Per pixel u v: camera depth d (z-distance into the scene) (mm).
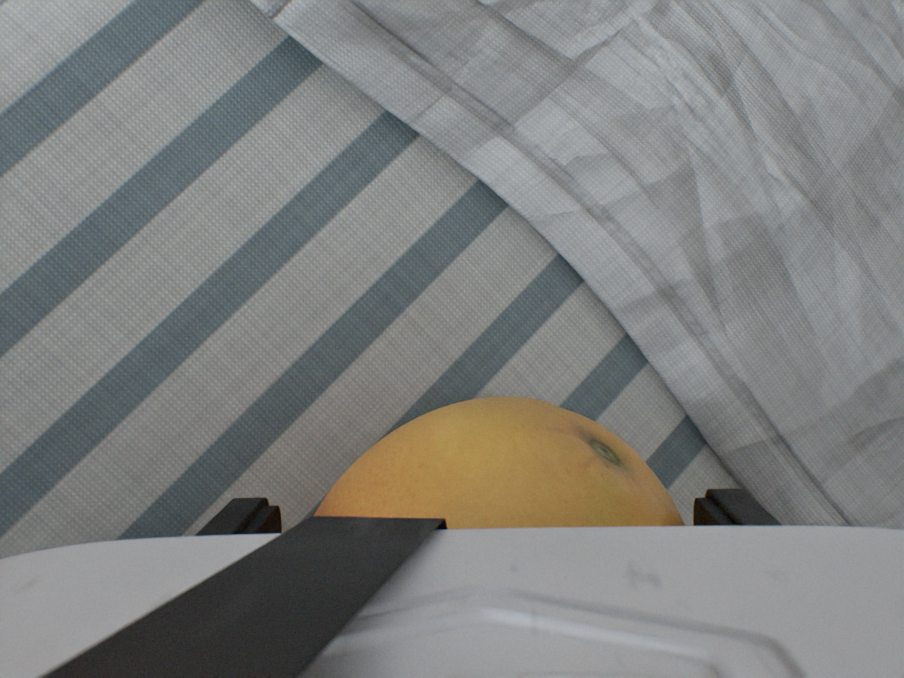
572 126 204
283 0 182
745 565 83
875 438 226
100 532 182
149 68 185
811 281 222
